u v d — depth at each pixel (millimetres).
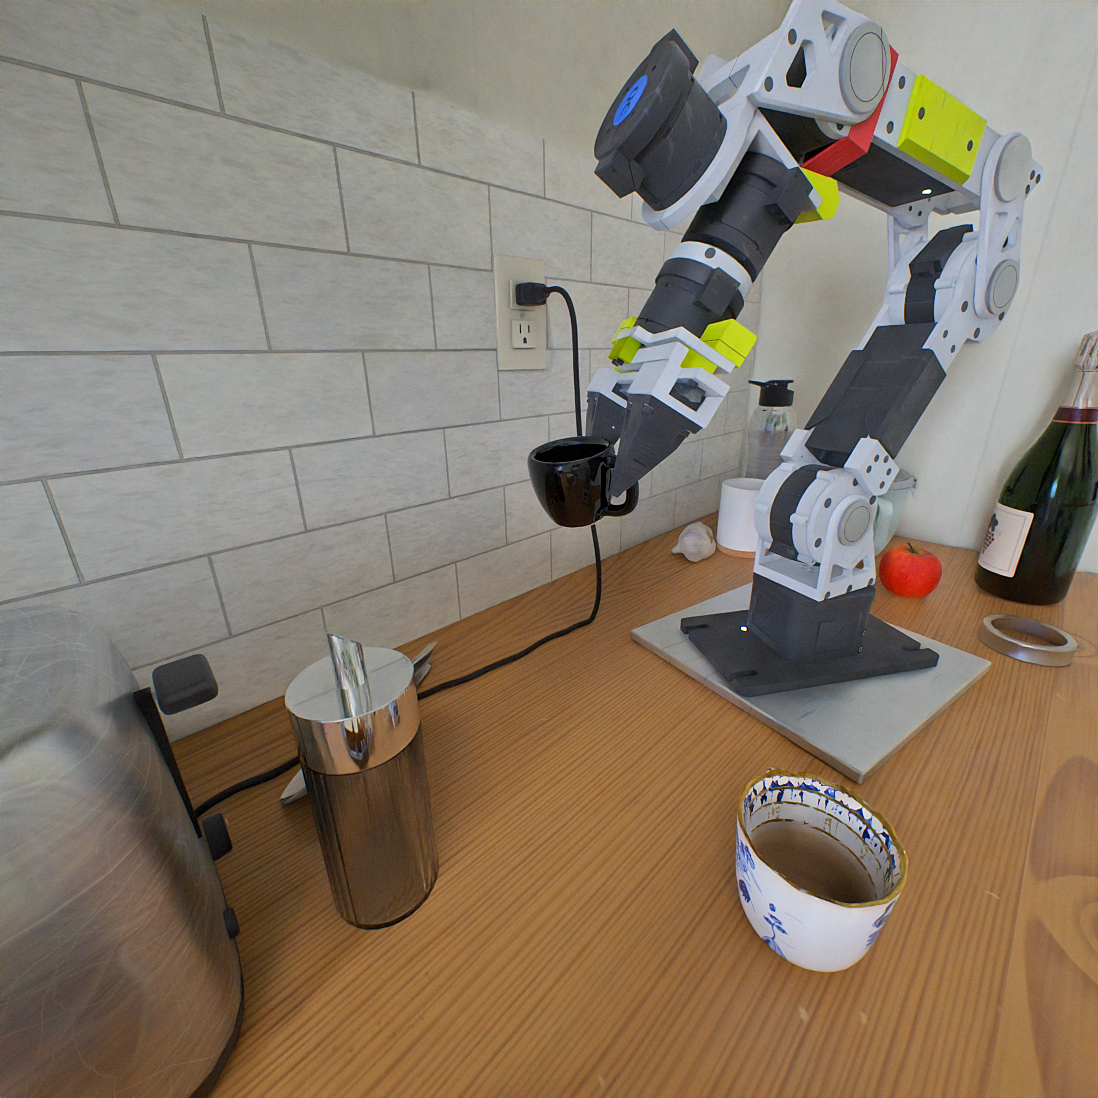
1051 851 311
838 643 468
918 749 392
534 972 255
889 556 632
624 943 267
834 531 418
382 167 418
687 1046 227
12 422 308
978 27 648
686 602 631
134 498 358
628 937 270
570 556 710
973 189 374
